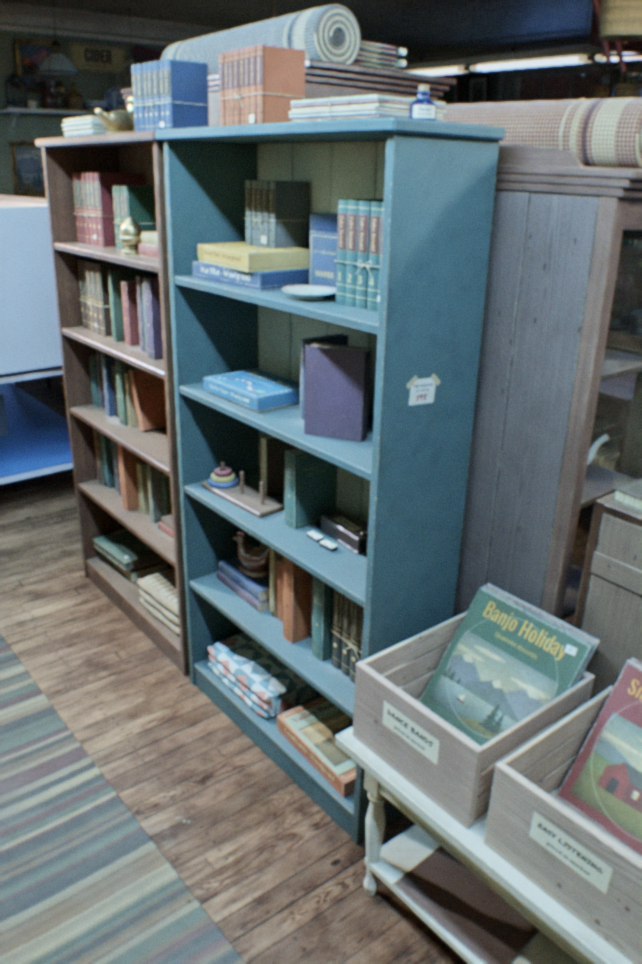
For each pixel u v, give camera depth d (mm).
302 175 2057
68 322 2951
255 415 2024
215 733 2456
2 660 2773
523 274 1631
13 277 3549
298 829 2100
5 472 3874
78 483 3190
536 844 1339
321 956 1746
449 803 1509
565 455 1645
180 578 2579
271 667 2479
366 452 1780
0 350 3617
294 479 2069
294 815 2146
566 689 1612
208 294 2240
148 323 2451
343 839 2071
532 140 1671
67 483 4343
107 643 2903
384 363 1550
